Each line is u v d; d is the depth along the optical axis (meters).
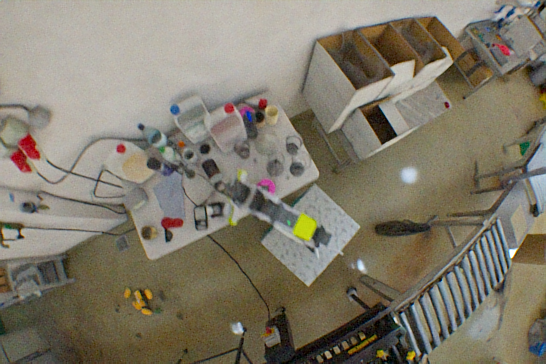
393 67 1.052
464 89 2.275
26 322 1.497
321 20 0.929
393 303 1.148
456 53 1.175
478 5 1.174
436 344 0.995
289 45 1.027
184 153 1.133
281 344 1.095
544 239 1.267
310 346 1.093
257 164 1.205
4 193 0.657
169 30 0.636
